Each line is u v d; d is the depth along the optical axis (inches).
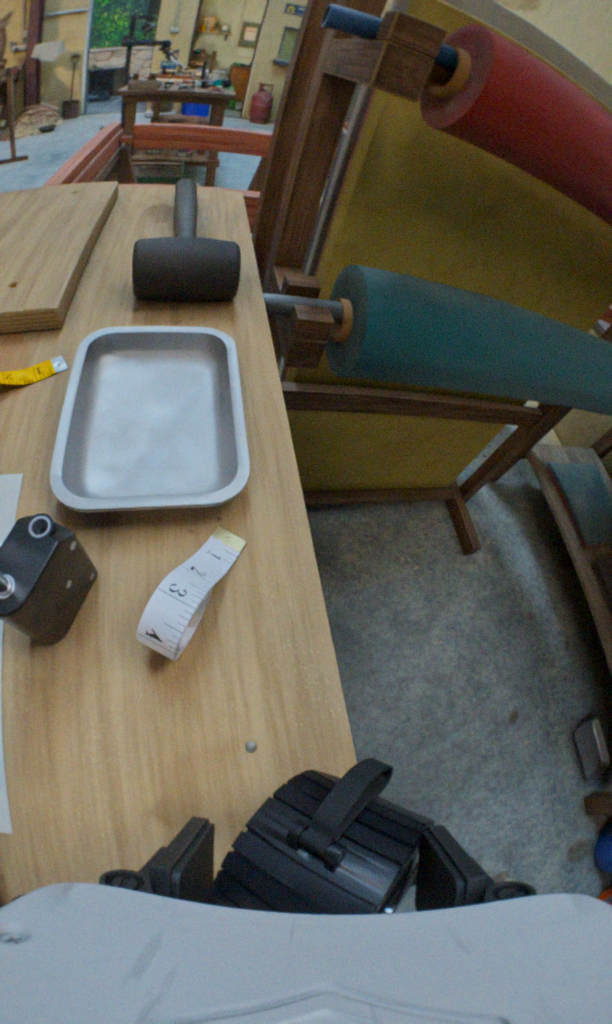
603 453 59.22
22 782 5.67
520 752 40.58
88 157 32.53
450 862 3.06
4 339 10.52
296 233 18.80
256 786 6.93
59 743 6.29
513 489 61.59
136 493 9.21
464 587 49.94
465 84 8.33
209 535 9.29
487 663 45.45
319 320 16.59
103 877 2.41
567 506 50.28
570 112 8.03
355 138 17.95
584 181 10.78
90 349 10.23
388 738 38.48
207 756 6.99
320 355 18.45
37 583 5.58
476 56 7.36
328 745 7.66
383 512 52.31
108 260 13.72
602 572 45.32
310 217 18.06
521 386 21.52
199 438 10.43
